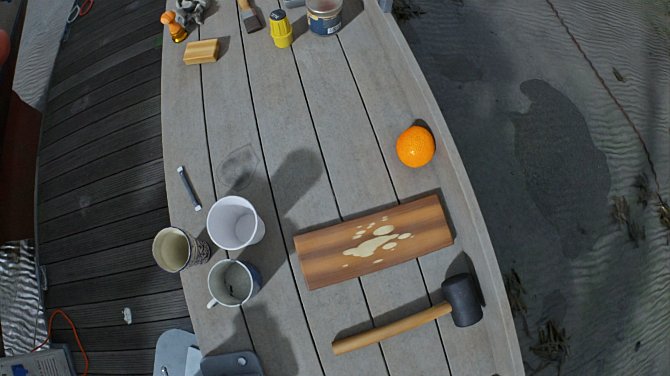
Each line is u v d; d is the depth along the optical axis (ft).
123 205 4.674
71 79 5.574
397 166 2.010
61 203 4.641
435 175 1.994
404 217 1.858
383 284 1.787
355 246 1.804
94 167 4.884
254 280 1.589
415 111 2.055
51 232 4.443
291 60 2.257
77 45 5.932
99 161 4.922
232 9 2.449
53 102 5.386
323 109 2.131
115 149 5.001
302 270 1.761
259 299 1.749
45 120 5.236
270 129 2.081
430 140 1.815
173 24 2.161
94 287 4.191
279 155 2.025
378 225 1.843
